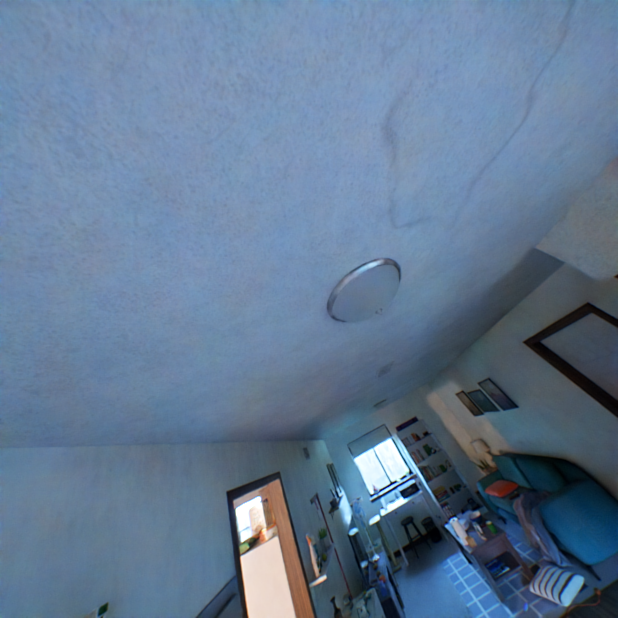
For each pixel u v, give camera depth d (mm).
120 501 825
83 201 300
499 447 4018
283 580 1781
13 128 234
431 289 1051
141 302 454
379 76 333
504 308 2233
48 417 602
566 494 2417
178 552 934
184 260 424
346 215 505
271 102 304
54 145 254
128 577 742
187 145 301
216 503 1260
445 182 557
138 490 902
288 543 1864
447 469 4577
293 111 321
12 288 342
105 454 852
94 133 259
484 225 802
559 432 2654
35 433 630
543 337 2286
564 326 2086
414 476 4741
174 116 276
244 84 280
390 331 1270
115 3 206
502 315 2514
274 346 830
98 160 277
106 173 289
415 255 760
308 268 586
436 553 3678
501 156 571
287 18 255
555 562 2480
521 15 350
